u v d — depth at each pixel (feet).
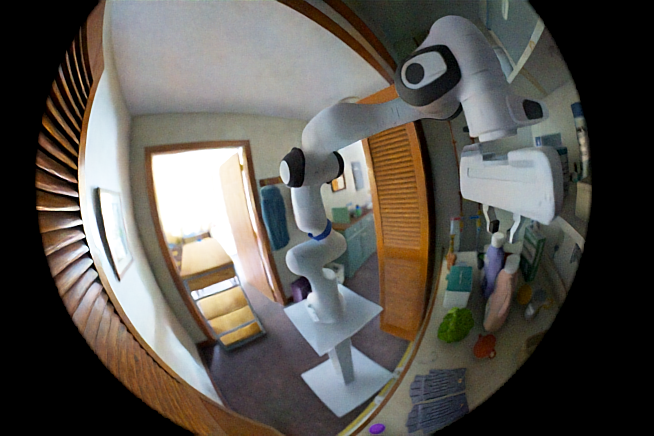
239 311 4.396
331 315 1.776
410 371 0.703
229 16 1.614
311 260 1.710
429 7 1.488
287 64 3.470
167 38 1.389
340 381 1.964
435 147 2.852
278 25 2.159
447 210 2.800
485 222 2.149
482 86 0.335
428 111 0.653
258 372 2.345
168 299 2.818
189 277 3.063
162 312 2.037
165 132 3.571
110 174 1.531
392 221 3.153
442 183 2.841
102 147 1.189
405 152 2.731
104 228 1.000
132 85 1.795
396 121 1.070
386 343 2.933
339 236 2.011
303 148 1.503
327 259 1.826
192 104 3.842
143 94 2.301
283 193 6.525
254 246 5.920
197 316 3.256
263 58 3.034
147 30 0.939
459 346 0.672
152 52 1.445
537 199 0.181
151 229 3.028
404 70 0.583
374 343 3.075
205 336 3.164
